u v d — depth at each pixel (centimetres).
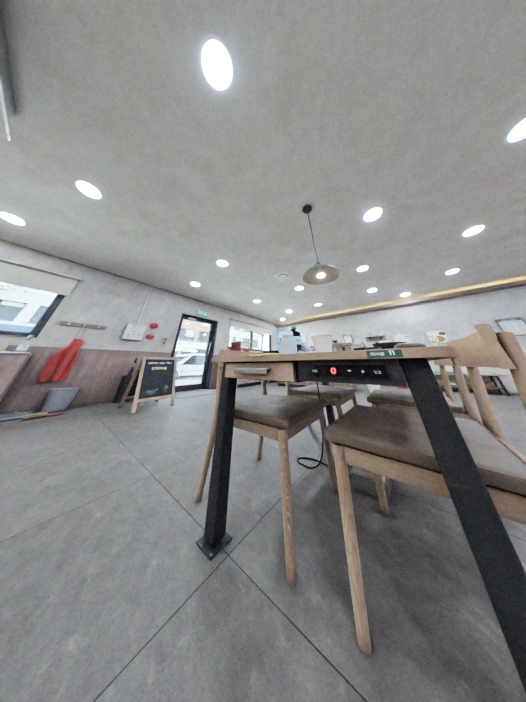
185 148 125.8
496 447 36.7
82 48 85.9
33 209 174.2
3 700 26.8
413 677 28.5
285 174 143.5
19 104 104.2
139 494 69.3
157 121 111.8
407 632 33.3
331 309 498.8
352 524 38.4
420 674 28.8
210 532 50.1
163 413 185.1
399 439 40.7
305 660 30.2
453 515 58.9
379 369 37.0
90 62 89.9
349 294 391.9
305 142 122.8
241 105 105.1
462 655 30.7
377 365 37.6
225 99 102.7
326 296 402.7
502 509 28.3
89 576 42.5
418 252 245.2
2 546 49.6
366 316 481.3
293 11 77.2
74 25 80.1
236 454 99.7
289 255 250.3
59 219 186.3
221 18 78.7
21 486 74.3
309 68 92.1
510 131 117.3
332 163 135.8
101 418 168.9
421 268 286.5
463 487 26.9
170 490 71.4
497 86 98.5
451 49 86.8
